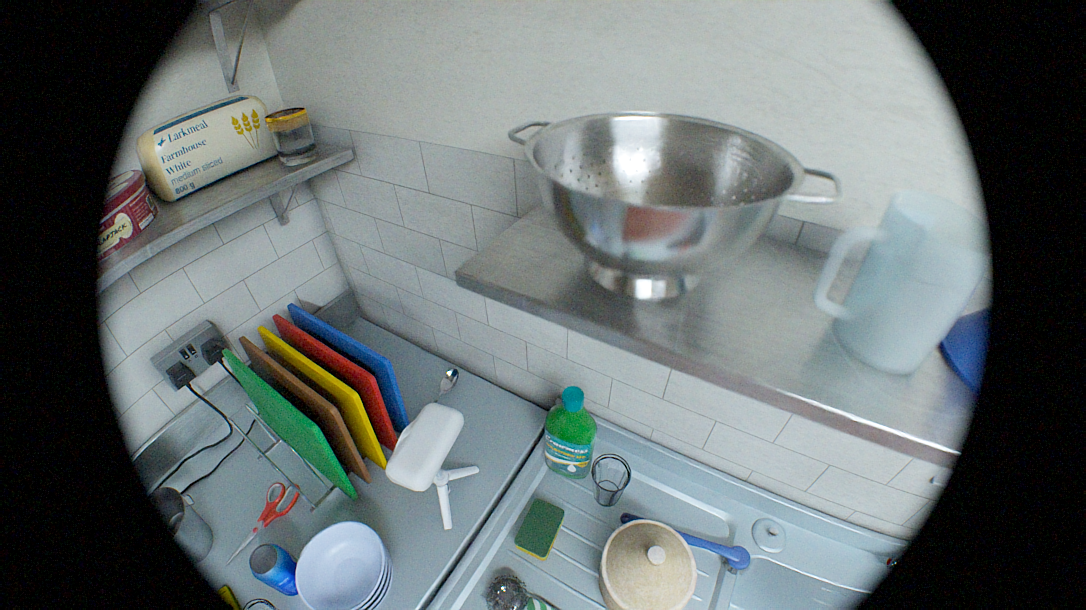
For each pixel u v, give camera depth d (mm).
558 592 634
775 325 335
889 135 335
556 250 437
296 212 935
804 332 327
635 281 365
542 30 457
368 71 636
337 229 993
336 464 668
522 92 518
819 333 326
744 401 614
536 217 499
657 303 362
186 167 586
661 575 535
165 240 503
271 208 875
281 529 699
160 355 717
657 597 528
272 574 541
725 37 367
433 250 823
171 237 510
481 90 548
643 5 388
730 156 397
